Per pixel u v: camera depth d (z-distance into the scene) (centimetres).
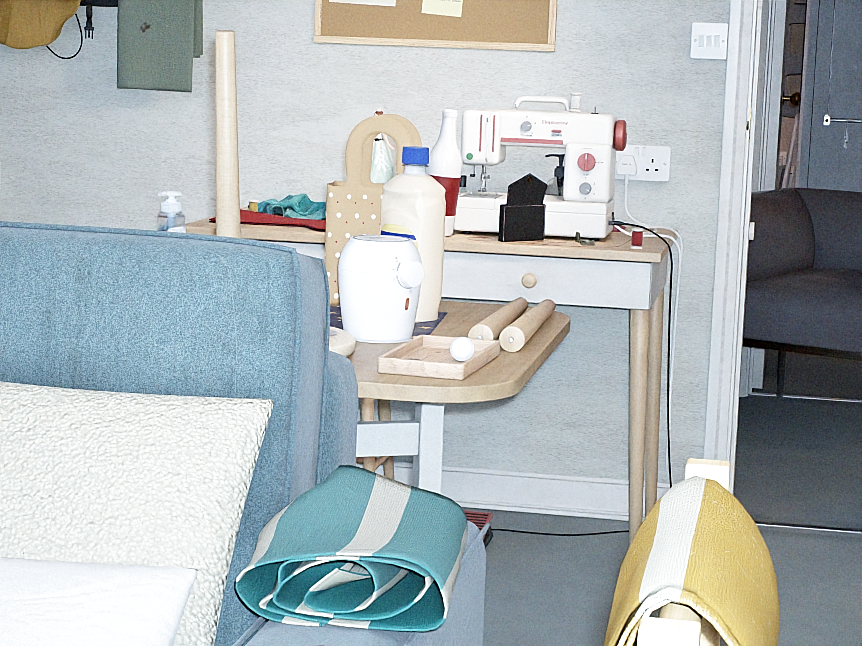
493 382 250.8
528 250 417.0
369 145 321.4
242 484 201.2
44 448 200.3
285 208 464.6
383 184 321.9
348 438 232.5
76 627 180.1
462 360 262.1
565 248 415.5
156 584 186.0
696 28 456.4
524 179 420.9
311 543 195.0
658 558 111.3
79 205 495.3
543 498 481.0
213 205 488.4
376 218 313.5
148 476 197.5
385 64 474.6
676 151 463.9
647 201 466.9
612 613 126.0
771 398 649.4
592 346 474.6
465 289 422.2
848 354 567.4
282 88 480.5
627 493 476.7
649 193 466.6
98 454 199.2
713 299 465.3
